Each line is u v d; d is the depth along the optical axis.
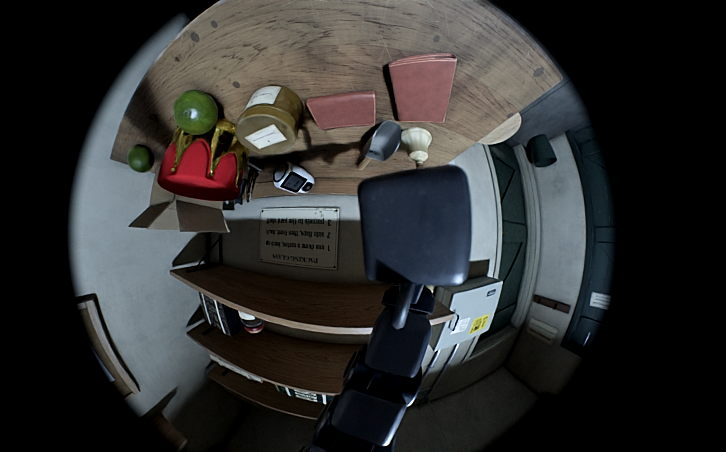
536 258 0.437
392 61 0.070
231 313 0.347
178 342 0.213
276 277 0.502
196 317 0.361
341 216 0.507
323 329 0.234
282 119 0.119
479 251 0.484
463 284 0.431
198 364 0.256
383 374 0.052
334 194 0.494
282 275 0.514
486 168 0.479
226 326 0.313
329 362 0.377
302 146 0.280
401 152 0.283
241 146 0.194
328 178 0.487
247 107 0.098
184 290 0.332
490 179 0.478
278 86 0.102
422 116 0.139
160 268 0.228
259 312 0.239
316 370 0.328
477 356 0.459
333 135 0.243
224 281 0.344
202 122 0.082
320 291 0.418
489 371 0.454
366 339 0.502
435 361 0.487
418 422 0.323
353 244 0.505
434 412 0.332
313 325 0.235
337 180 0.486
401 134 0.210
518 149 0.482
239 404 0.336
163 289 0.225
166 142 0.104
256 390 0.304
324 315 0.275
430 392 0.457
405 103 0.125
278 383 0.239
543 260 0.397
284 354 0.382
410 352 0.056
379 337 0.067
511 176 0.556
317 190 0.488
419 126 0.178
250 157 0.289
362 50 0.062
